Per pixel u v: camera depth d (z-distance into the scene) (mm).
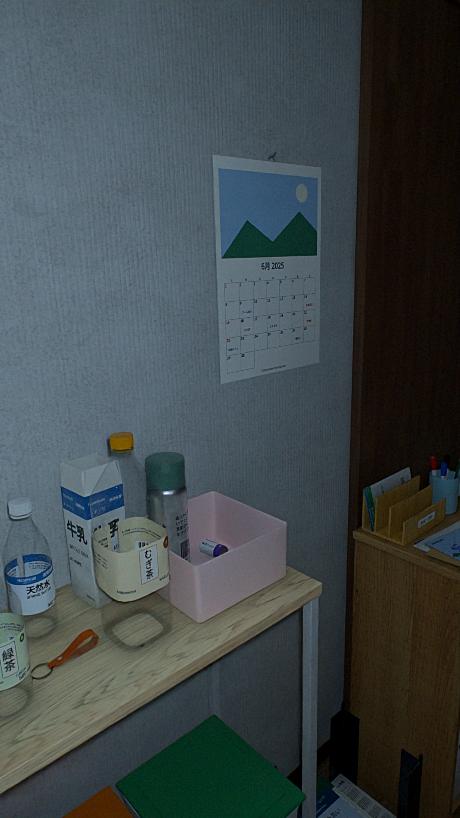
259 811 1000
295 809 1022
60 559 961
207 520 1097
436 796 1401
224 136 1029
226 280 1082
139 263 960
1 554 889
